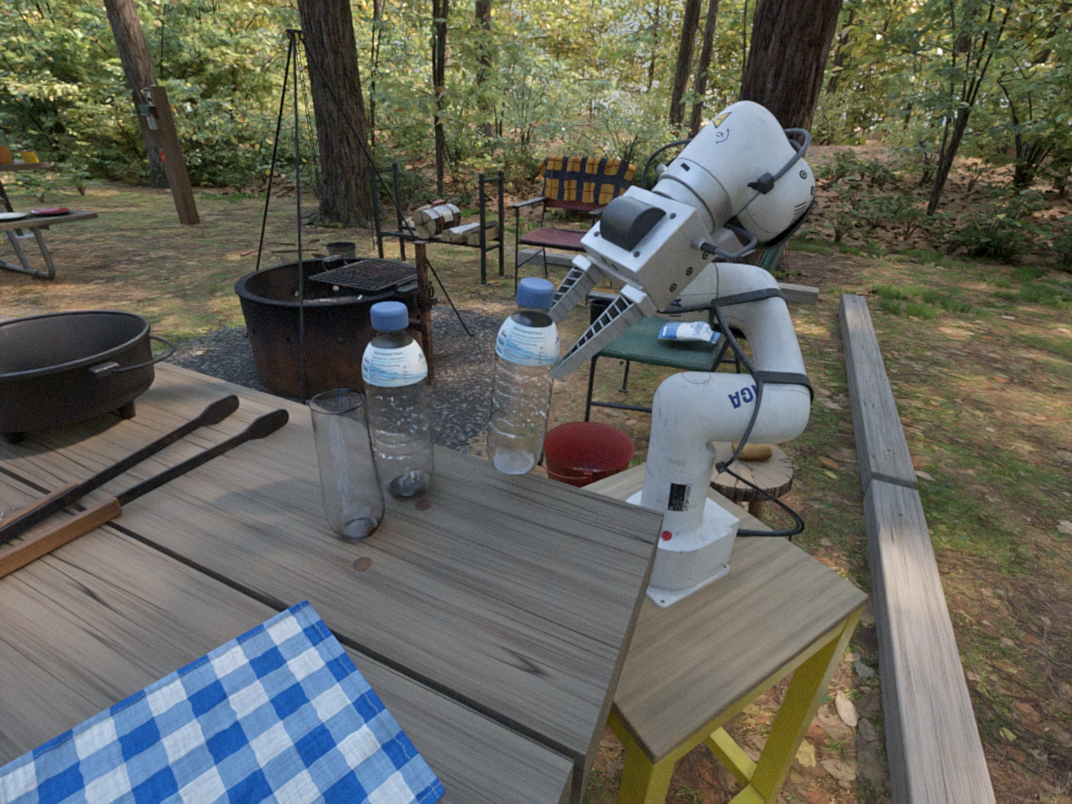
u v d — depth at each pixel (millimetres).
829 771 1072
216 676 392
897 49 21456
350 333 2273
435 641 425
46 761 339
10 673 392
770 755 867
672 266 484
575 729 367
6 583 464
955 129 6616
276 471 618
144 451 615
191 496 574
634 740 539
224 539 519
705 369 1778
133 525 532
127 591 460
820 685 752
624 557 512
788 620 654
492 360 2813
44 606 444
